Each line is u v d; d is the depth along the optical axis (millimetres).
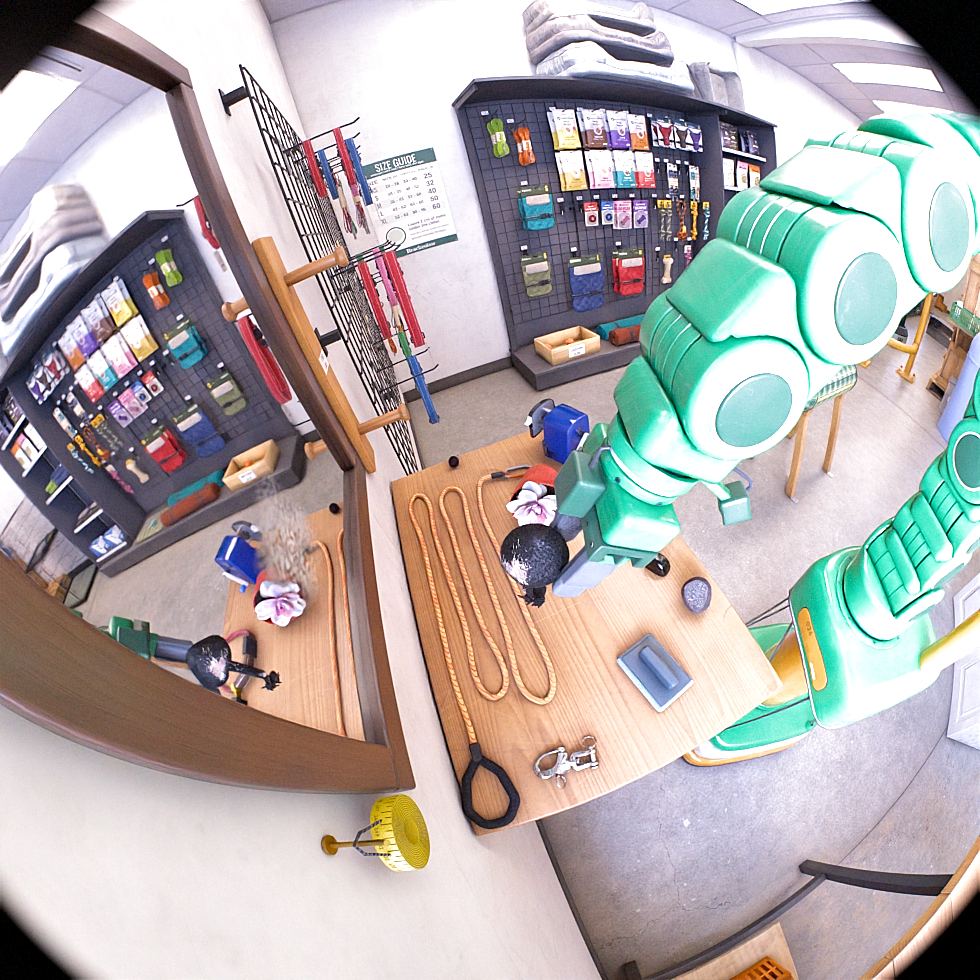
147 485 124
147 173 107
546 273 2057
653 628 486
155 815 59
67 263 63
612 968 384
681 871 595
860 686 287
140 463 122
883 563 308
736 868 528
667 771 856
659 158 1681
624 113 1282
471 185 1714
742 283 110
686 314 143
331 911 96
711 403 136
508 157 1595
